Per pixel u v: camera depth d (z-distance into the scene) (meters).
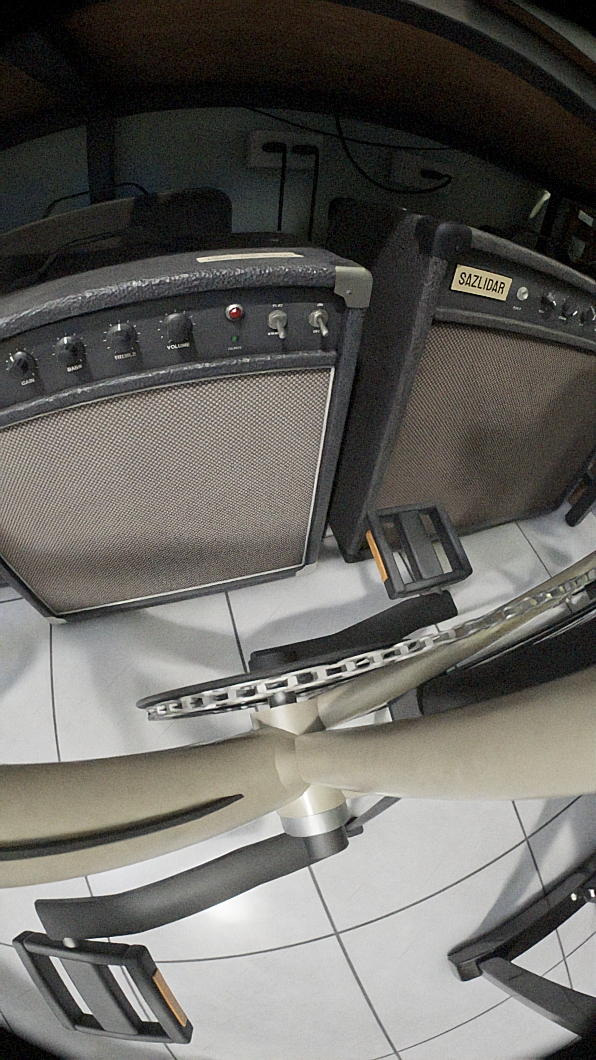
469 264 0.252
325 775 0.144
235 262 0.221
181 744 0.426
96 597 0.483
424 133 0.325
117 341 0.219
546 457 0.557
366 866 0.338
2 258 0.254
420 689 0.233
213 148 0.346
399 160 0.399
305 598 0.579
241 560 0.521
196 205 0.306
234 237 0.312
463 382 0.371
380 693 0.213
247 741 0.167
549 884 0.286
